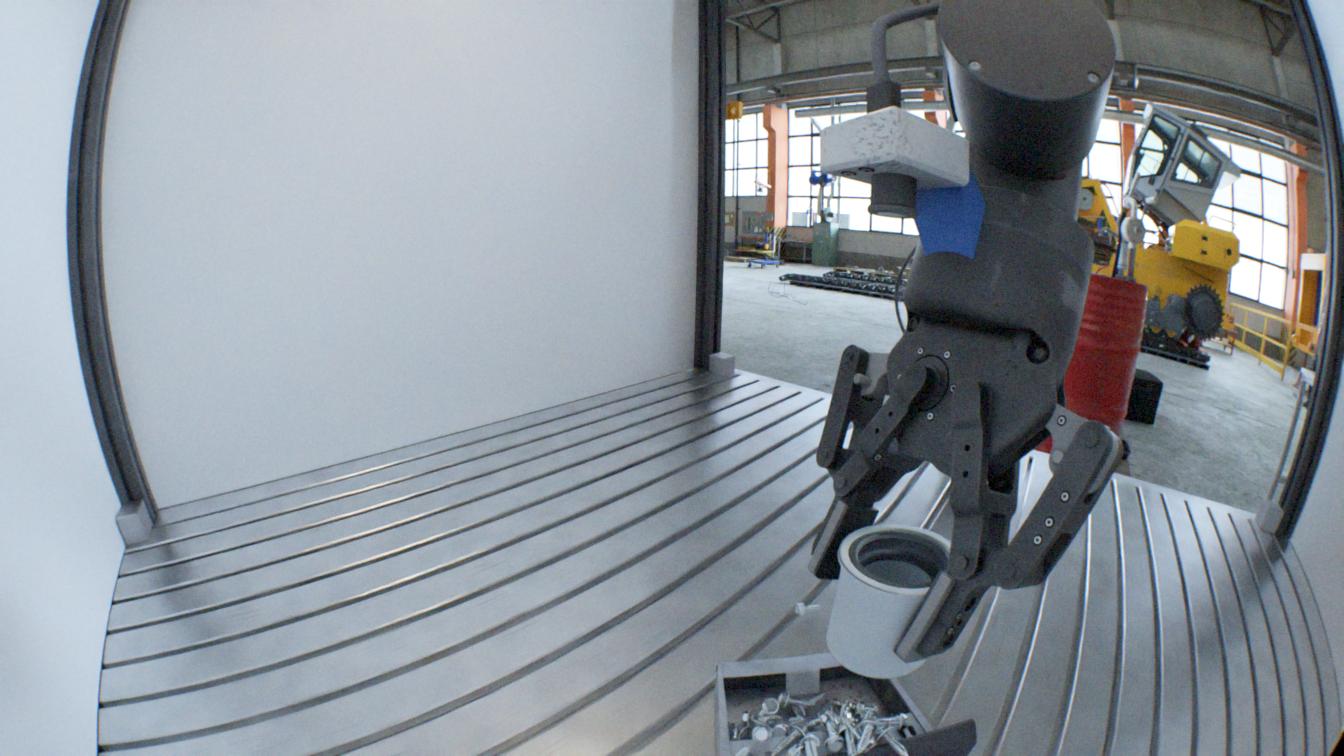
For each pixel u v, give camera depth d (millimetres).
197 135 341
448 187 590
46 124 135
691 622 340
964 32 100
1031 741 178
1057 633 262
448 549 413
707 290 948
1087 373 1466
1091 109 85
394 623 313
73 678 96
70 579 151
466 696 260
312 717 206
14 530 92
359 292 538
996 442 136
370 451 584
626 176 792
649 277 878
